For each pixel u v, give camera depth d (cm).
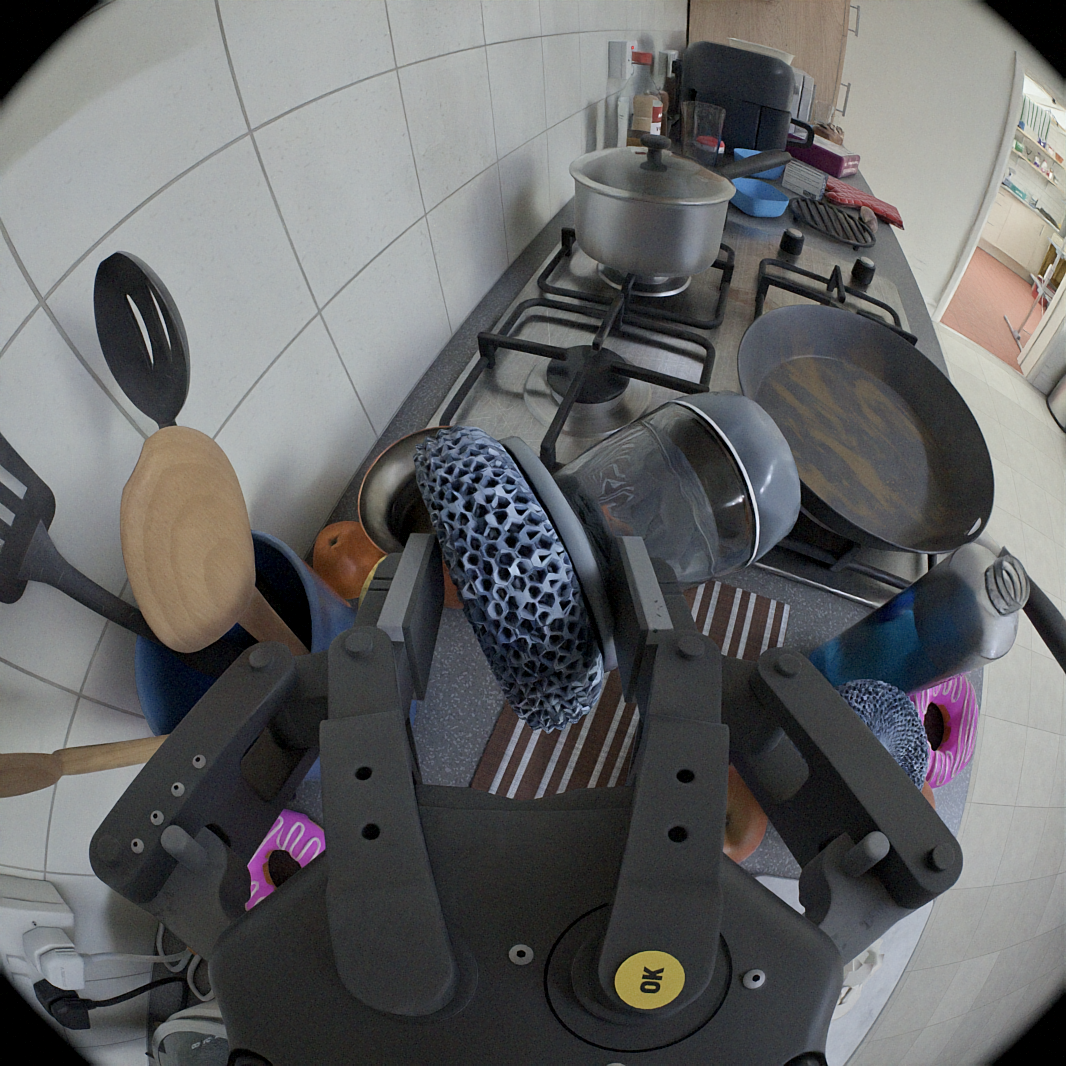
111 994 11.6
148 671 19.1
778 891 23.9
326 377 33.8
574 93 50.6
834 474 33.7
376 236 32.1
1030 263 230.9
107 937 15.0
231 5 8.1
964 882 77.1
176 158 13.5
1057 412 157.1
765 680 7.8
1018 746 94.4
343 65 18.8
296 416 32.2
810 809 6.5
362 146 25.5
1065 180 126.2
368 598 10.3
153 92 9.1
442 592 12.8
